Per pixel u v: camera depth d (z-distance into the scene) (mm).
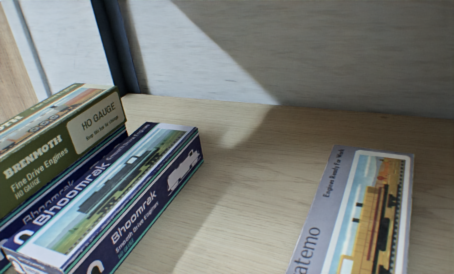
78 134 472
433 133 522
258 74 673
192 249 396
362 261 284
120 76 784
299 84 649
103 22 722
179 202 467
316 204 347
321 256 294
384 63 570
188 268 374
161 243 409
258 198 454
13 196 398
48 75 924
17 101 1042
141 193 409
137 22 729
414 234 371
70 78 894
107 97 510
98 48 807
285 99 675
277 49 634
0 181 383
